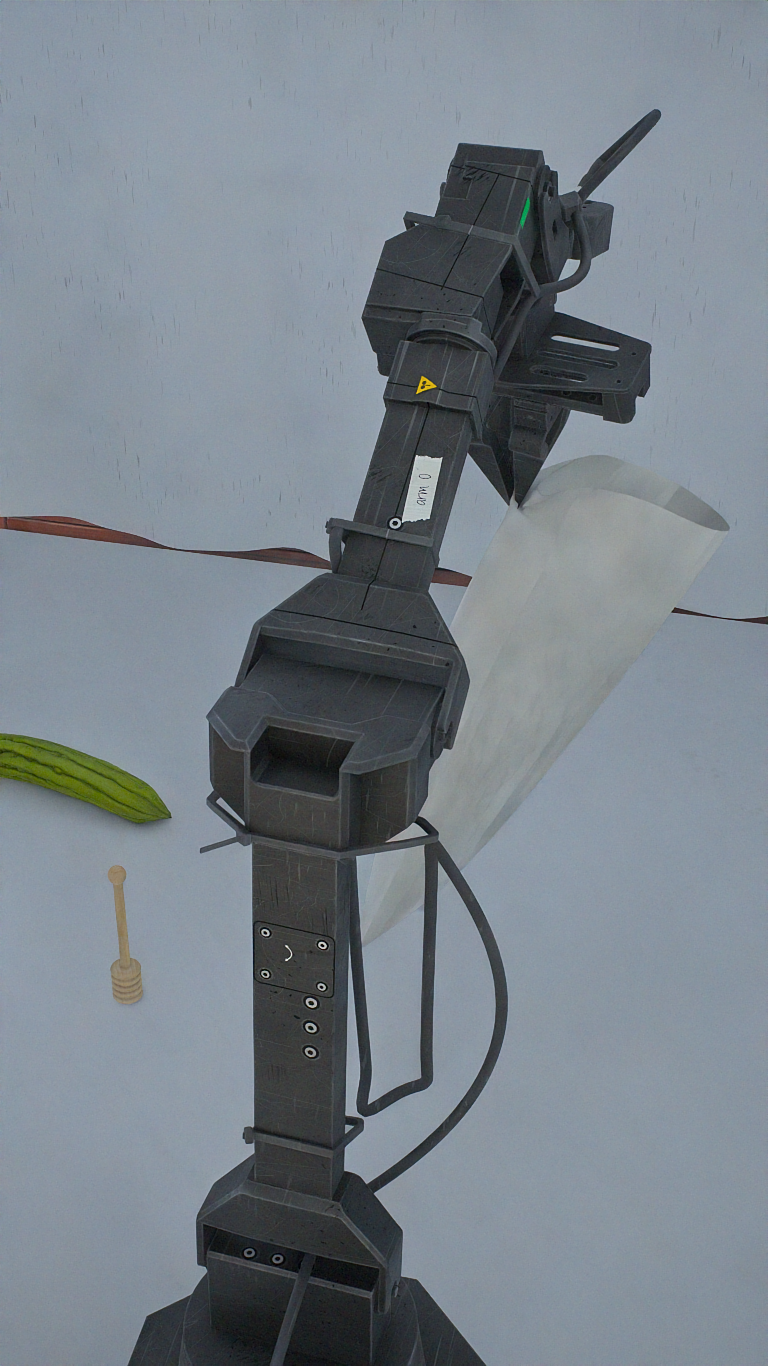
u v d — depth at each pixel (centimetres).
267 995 98.3
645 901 151.7
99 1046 139.2
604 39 159.7
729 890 152.8
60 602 183.4
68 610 182.4
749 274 165.0
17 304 183.5
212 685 173.3
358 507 100.9
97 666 175.4
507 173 106.5
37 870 153.9
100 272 178.8
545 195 106.9
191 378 181.2
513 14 158.5
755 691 173.4
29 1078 136.8
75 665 175.5
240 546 190.4
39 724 168.7
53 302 182.9
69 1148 131.9
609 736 168.1
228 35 164.6
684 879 153.7
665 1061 138.6
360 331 175.7
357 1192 105.0
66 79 170.0
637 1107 135.2
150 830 157.8
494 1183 129.9
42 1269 124.1
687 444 174.8
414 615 97.5
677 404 173.3
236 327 178.5
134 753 165.6
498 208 105.6
